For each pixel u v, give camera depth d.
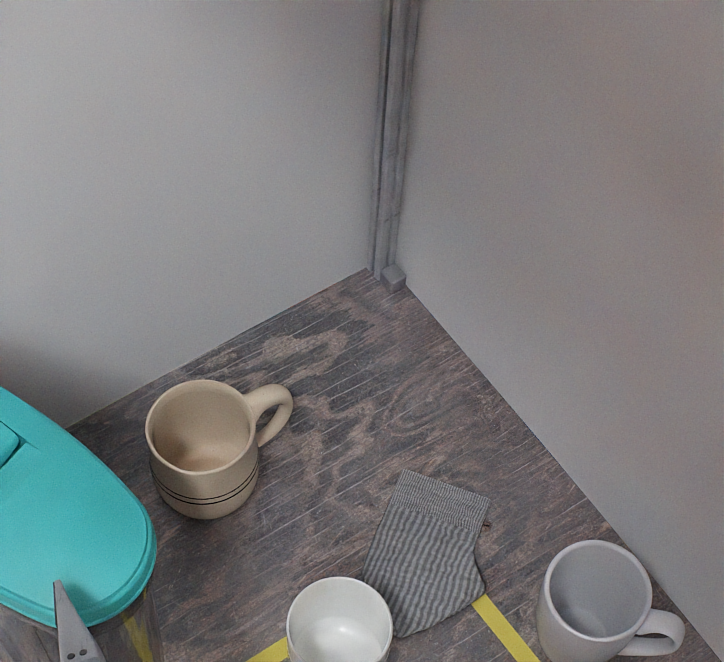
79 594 0.792
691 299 0.829
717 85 0.698
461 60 0.927
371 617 1.014
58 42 0.801
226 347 1.194
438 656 1.045
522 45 0.849
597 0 0.752
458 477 1.123
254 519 1.109
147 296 1.073
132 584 0.802
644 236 0.841
